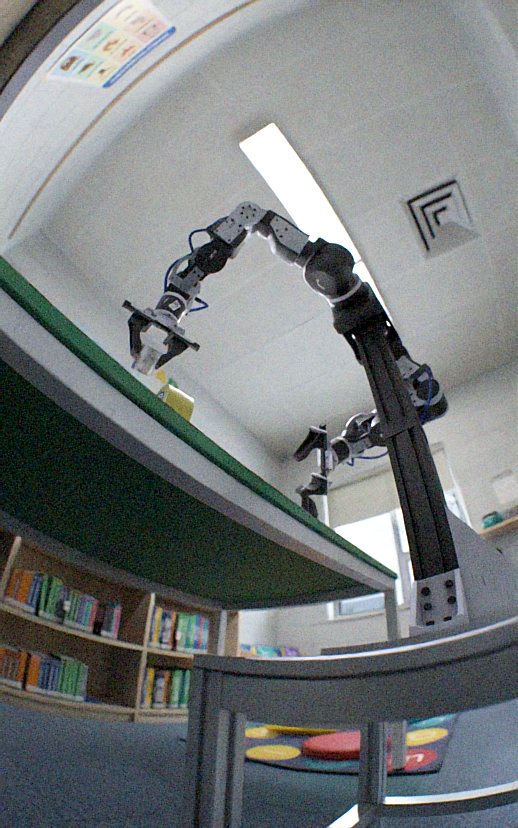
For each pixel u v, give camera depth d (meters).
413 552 0.355
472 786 0.238
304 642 2.434
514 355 2.799
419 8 0.805
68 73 0.610
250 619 2.443
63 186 1.712
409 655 0.149
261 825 0.259
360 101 1.448
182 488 0.427
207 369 3.177
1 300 0.252
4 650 0.761
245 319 2.760
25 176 1.107
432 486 0.392
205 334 2.884
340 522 3.153
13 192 1.139
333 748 0.699
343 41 1.133
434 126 1.478
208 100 1.502
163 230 2.196
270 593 1.094
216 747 0.165
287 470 3.949
